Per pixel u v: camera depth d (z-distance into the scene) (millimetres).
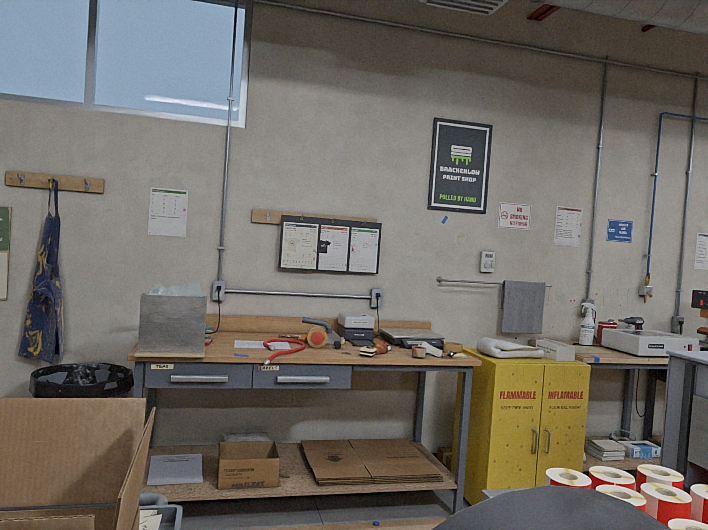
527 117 3790
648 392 3950
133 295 3220
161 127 3216
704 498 1212
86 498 787
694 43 4098
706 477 1505
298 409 3491
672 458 1539
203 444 3357
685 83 4095
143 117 3189
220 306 3344
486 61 3697
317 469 2988
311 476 2986
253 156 3352
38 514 767
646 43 3996
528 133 3797
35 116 3053
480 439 3086
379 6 3500
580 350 3508
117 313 3203
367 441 3474
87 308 3163
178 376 2568
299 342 3072
